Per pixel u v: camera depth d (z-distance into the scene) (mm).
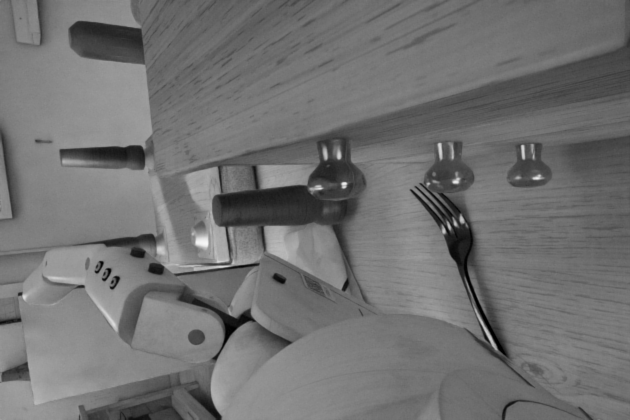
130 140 1840
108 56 405
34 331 513
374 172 417
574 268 275
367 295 448
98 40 393
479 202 326
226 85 163
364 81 101
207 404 3863
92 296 128
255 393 79
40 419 3925
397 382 62
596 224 261
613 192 252
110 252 131
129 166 770
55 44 1689
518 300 309
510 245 309
